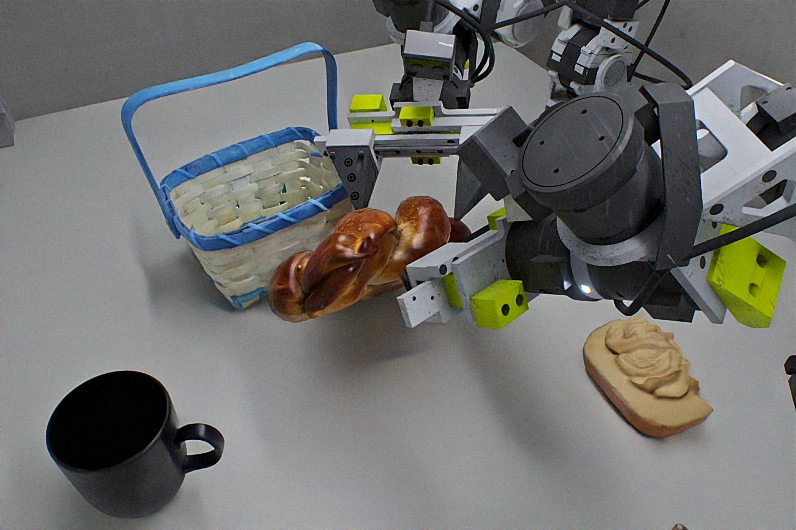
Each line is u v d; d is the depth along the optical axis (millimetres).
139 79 1443
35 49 1299
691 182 284
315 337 635
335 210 627
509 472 526
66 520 490
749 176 277
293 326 646
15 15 1243
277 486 515
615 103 291
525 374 603
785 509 501
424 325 648
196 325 645
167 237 749
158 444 436
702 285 323
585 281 370
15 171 851
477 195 539
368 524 492
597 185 280
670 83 293
